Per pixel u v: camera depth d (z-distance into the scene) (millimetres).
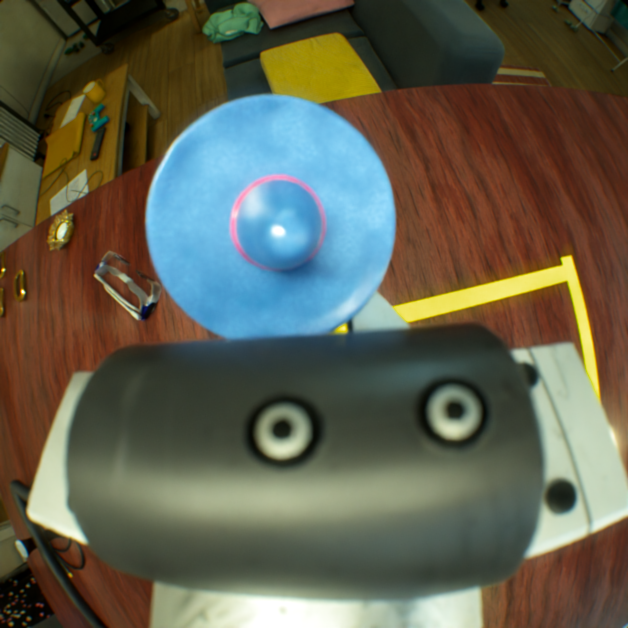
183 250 76
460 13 513
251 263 82
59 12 1536
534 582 329
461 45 516
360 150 79
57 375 465
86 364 459
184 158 67
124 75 1091
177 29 1642
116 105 1062
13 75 1364
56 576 65
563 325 379
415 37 638
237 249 77
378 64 919
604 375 360
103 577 413
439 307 405
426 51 626
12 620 468
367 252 90
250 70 976
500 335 391
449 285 407
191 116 1480
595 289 377
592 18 1144
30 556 438
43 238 507
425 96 443
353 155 80
